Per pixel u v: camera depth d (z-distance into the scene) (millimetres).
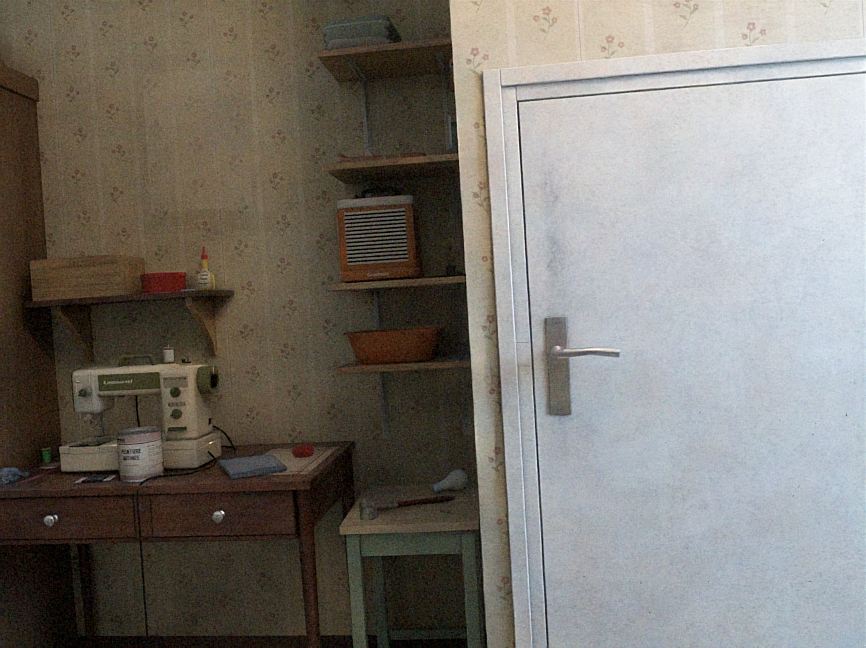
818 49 1389
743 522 1446
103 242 2379
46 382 2359
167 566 2397
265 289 2326
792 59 1394
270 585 2361
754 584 1448
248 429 2349
